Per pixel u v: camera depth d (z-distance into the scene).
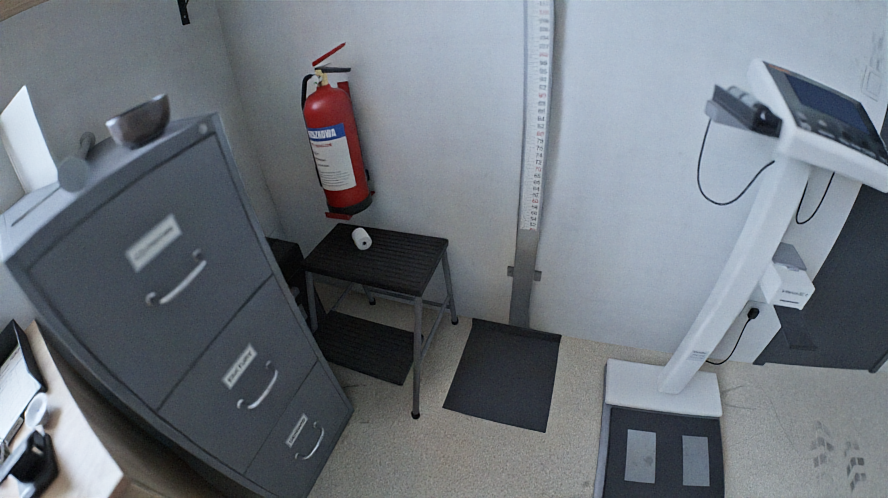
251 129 1.191
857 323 0.670
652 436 0.844
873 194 0.461
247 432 0.627
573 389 1.095
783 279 0.513
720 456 0.725
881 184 0.245
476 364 1.219
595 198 0.903
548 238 1.042
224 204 0.532
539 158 0.858
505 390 1.122
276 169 1.277
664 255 0.918
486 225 1.098
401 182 1.110
